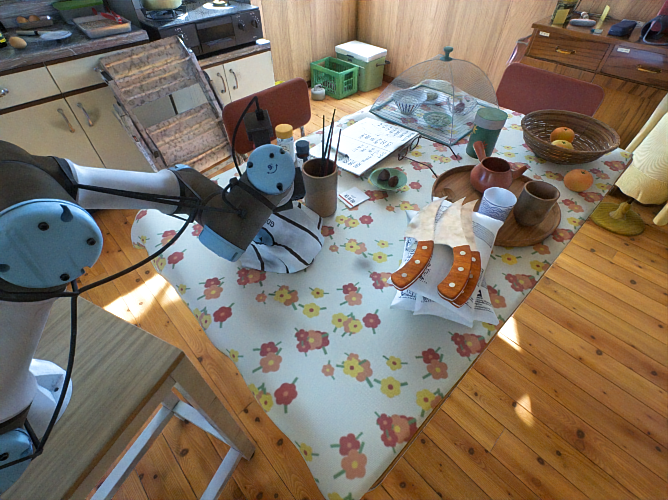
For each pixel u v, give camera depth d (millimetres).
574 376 1239
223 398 1194
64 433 470
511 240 717
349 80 3054
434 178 913
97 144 1673
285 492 1006
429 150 1012
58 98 1473
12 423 319
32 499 419
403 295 602
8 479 330
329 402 510
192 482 1024
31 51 1372
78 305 616
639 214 1852
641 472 1034
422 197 857
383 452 467
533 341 1336
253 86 2095
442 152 1004
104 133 1668
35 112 1446
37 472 439
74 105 1526
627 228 1746
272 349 568
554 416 1145
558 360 1281
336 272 691
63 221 261
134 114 1548
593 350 1308
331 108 2783
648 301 1461
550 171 933
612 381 1225
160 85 1648
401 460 1060
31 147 1500
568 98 1168
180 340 1350
